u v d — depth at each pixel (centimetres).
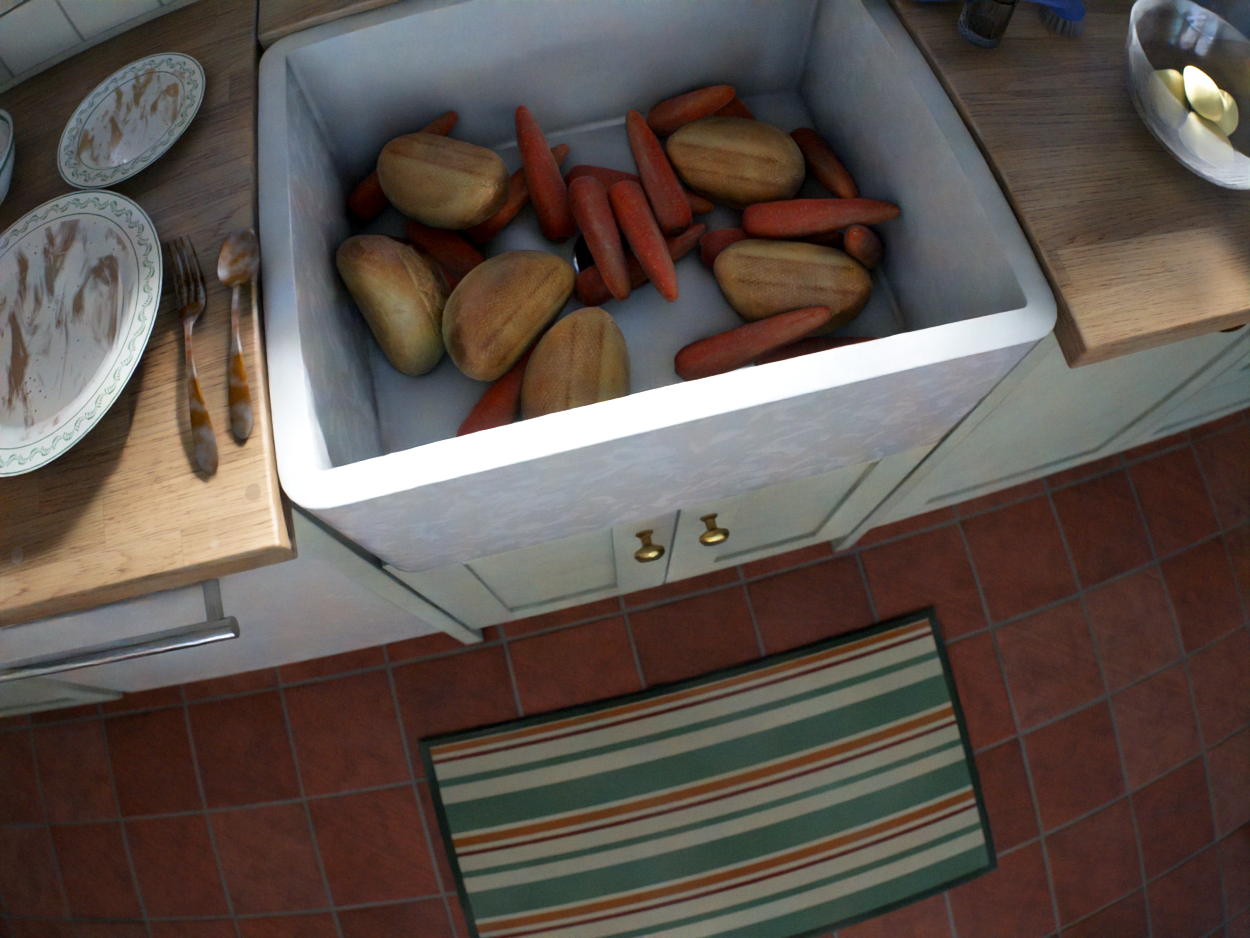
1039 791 131.0
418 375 83.1
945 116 66.5
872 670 139.0
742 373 59.4
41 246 63.2
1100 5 71.2
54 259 63.0
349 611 102.6
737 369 84.4
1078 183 63.2
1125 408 106.3
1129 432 120.7
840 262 78.6
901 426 74.0
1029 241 62.6
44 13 65.6
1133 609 140.2
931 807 131.1
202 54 70.9
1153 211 62.4
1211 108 58.1
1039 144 64.5
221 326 60.9
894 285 85.4
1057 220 62.0
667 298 79.7
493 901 128.8
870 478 99.0
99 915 126.6
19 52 68.6
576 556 102.5
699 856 130.5
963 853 128.0
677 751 136.2
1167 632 138.4
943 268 73.6
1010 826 129.4
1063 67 67.7
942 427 78.4
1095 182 63.3
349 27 71.9
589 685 140.5
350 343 78.3
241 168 65.7
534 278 78.1
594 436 58.3
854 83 79.5
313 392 62.3
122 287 61.4
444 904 129.3
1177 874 122.8
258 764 136.9
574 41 80.9
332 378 68.9
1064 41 68.9
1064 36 68.7
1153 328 58.8
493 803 134.2
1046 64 67.7
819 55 85.4
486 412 79.6
